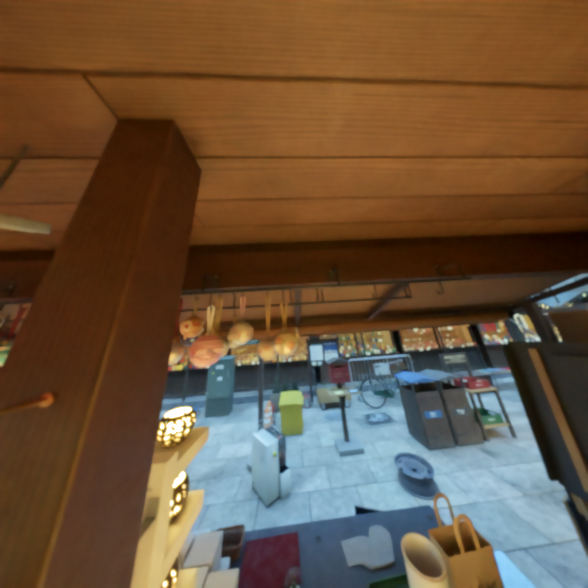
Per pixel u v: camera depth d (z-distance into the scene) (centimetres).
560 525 149.6
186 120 30.2
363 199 51.4
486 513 163.0
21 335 17.0
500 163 42.8
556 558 129.4
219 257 65.3
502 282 116.6
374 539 79.7
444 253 70.5
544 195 55.1
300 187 45.6
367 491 193.7
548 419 104.5
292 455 260.1
